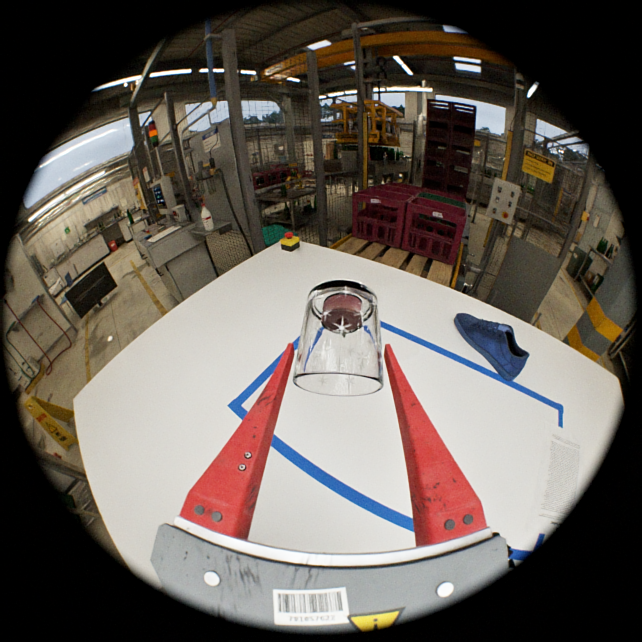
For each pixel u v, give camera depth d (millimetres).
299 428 405
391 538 222
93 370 1449
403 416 96
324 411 431
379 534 232
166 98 855
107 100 1938
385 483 307
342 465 343
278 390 115
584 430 221
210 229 1270
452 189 3028
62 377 1312
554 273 1164
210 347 578
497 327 433
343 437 386
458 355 502
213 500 54
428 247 1277
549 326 1532
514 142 864
